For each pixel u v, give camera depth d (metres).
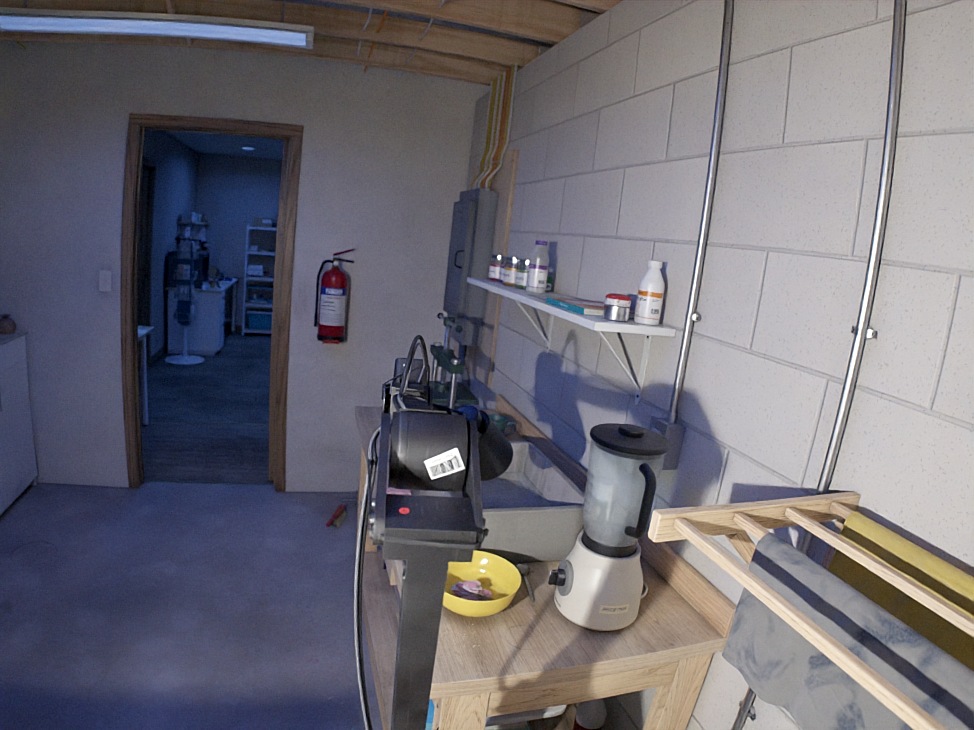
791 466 0.965
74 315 2.769
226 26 1.772
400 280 3.238
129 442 2.999
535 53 2.496
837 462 0.867
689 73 1.272
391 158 3.059
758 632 0.650
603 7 1.736
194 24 1.736
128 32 1.730
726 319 1.156
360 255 3.142
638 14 1.485
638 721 1.343
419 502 0.444
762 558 0.664
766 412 1.035
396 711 0.494
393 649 1.831
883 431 0.785
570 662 0.970
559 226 1.983
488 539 1.244
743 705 0.968
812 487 0.914
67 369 2.819
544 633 1.047
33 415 2.812
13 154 2.472
